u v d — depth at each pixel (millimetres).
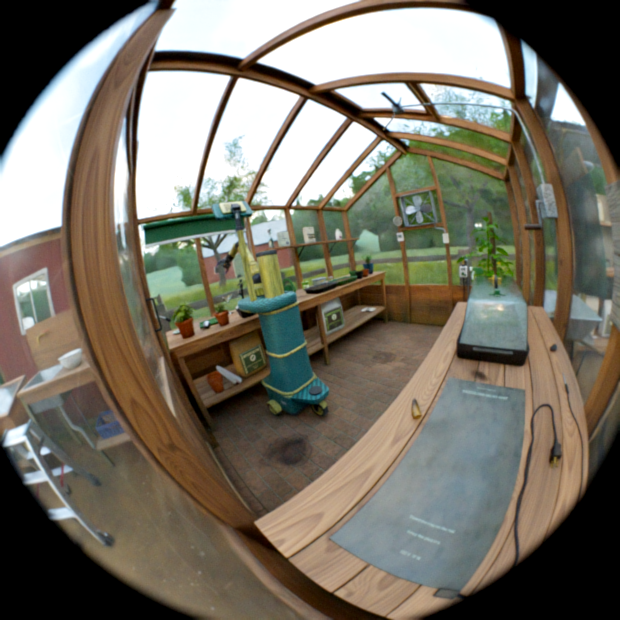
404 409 436
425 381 514
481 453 225
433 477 229
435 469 244
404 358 2005
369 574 86
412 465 273
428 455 282
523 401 273
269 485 879
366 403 1497
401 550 114
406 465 278
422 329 2561
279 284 1392
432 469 247
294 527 196
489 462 196
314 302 2019
